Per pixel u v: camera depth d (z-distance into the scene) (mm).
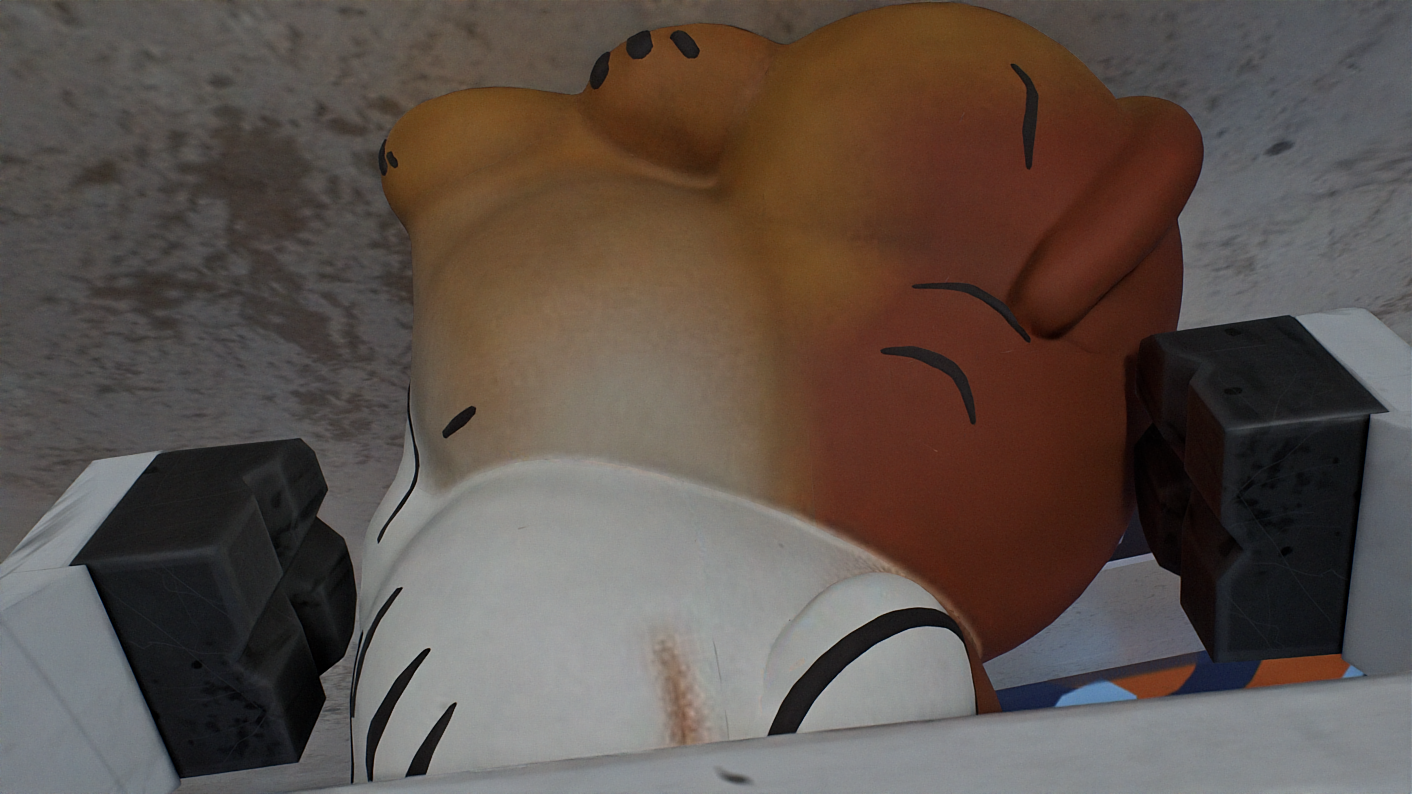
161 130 98
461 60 96
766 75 96
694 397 84
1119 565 297
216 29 89
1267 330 85
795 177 92
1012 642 98
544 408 84
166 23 88
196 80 93
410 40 93
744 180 95
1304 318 86
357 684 81
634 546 76
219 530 79
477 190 96
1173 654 442
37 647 75
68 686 77
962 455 87
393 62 95
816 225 91
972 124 89
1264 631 81
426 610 75
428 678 73
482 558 75
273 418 148
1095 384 91
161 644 80
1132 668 446
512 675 71
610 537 76
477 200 95
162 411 141
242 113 98
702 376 85
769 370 86
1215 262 152
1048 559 92
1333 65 118
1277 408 76
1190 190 90
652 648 73
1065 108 91
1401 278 167
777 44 98
